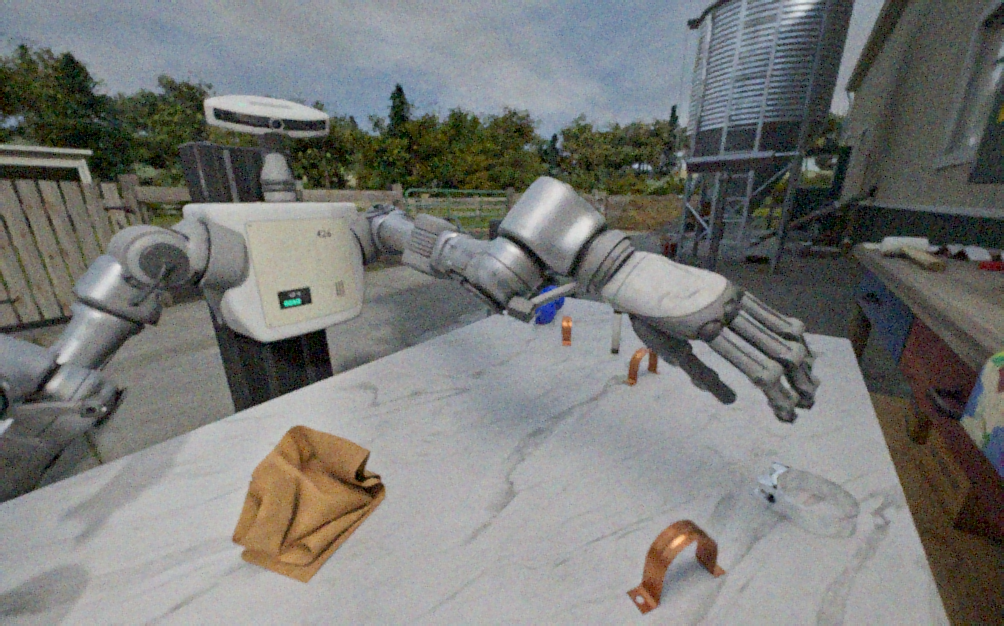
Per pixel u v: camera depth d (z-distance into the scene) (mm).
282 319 794
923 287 823
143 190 3821
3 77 37129
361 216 927
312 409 573
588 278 354
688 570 316
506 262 363
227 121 686
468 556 331
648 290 323
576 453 464
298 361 1030
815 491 393
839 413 542
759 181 5624
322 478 393
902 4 5958
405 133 42738
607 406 569
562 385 636
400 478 426
